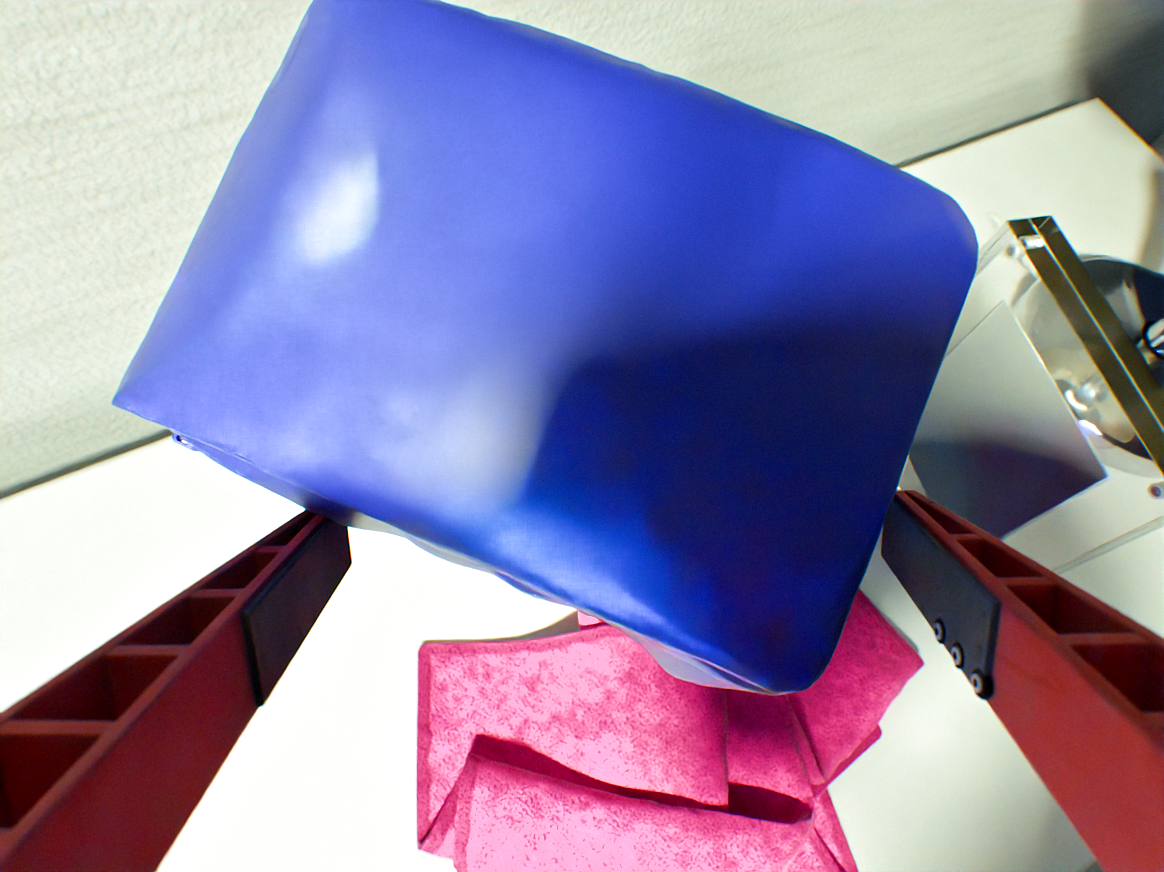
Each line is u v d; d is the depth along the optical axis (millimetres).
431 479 112
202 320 122
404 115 118
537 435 110
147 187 260
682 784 280
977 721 335
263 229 120
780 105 408
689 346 111
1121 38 553
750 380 113
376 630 313
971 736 332
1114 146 532
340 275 114
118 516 317
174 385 123
